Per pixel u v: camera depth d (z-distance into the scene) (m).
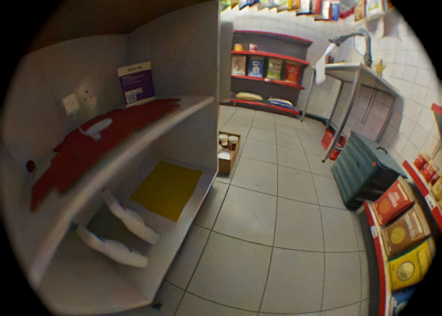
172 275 0.351
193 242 0.475
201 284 0.337
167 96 0.460
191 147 0.618
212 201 0.648
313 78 1.233
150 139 0.201
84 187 0.093
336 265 0.324
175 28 0.266
